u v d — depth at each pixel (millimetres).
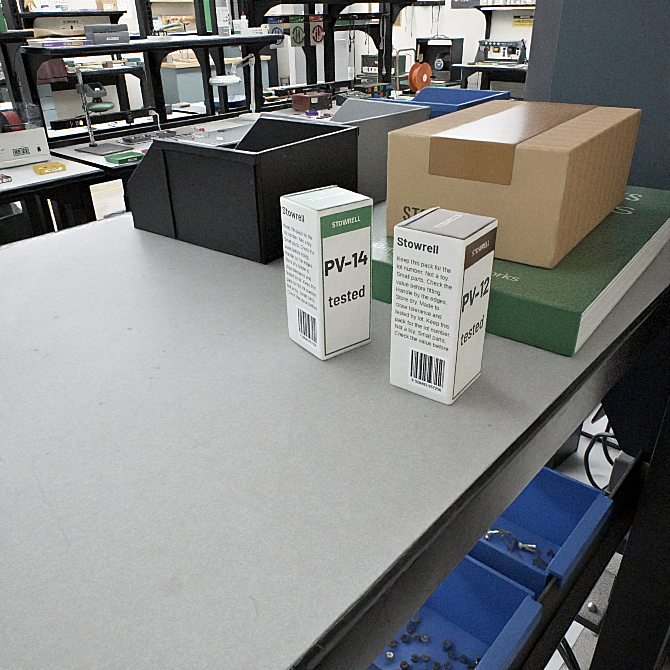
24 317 329
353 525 193
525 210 306
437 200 333
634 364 495
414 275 233
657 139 498
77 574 178
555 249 306
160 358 287
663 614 526
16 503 204
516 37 7339
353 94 4528
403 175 339
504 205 311
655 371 486
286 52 9832
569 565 409
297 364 280
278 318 322
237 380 269
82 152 3191
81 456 225
